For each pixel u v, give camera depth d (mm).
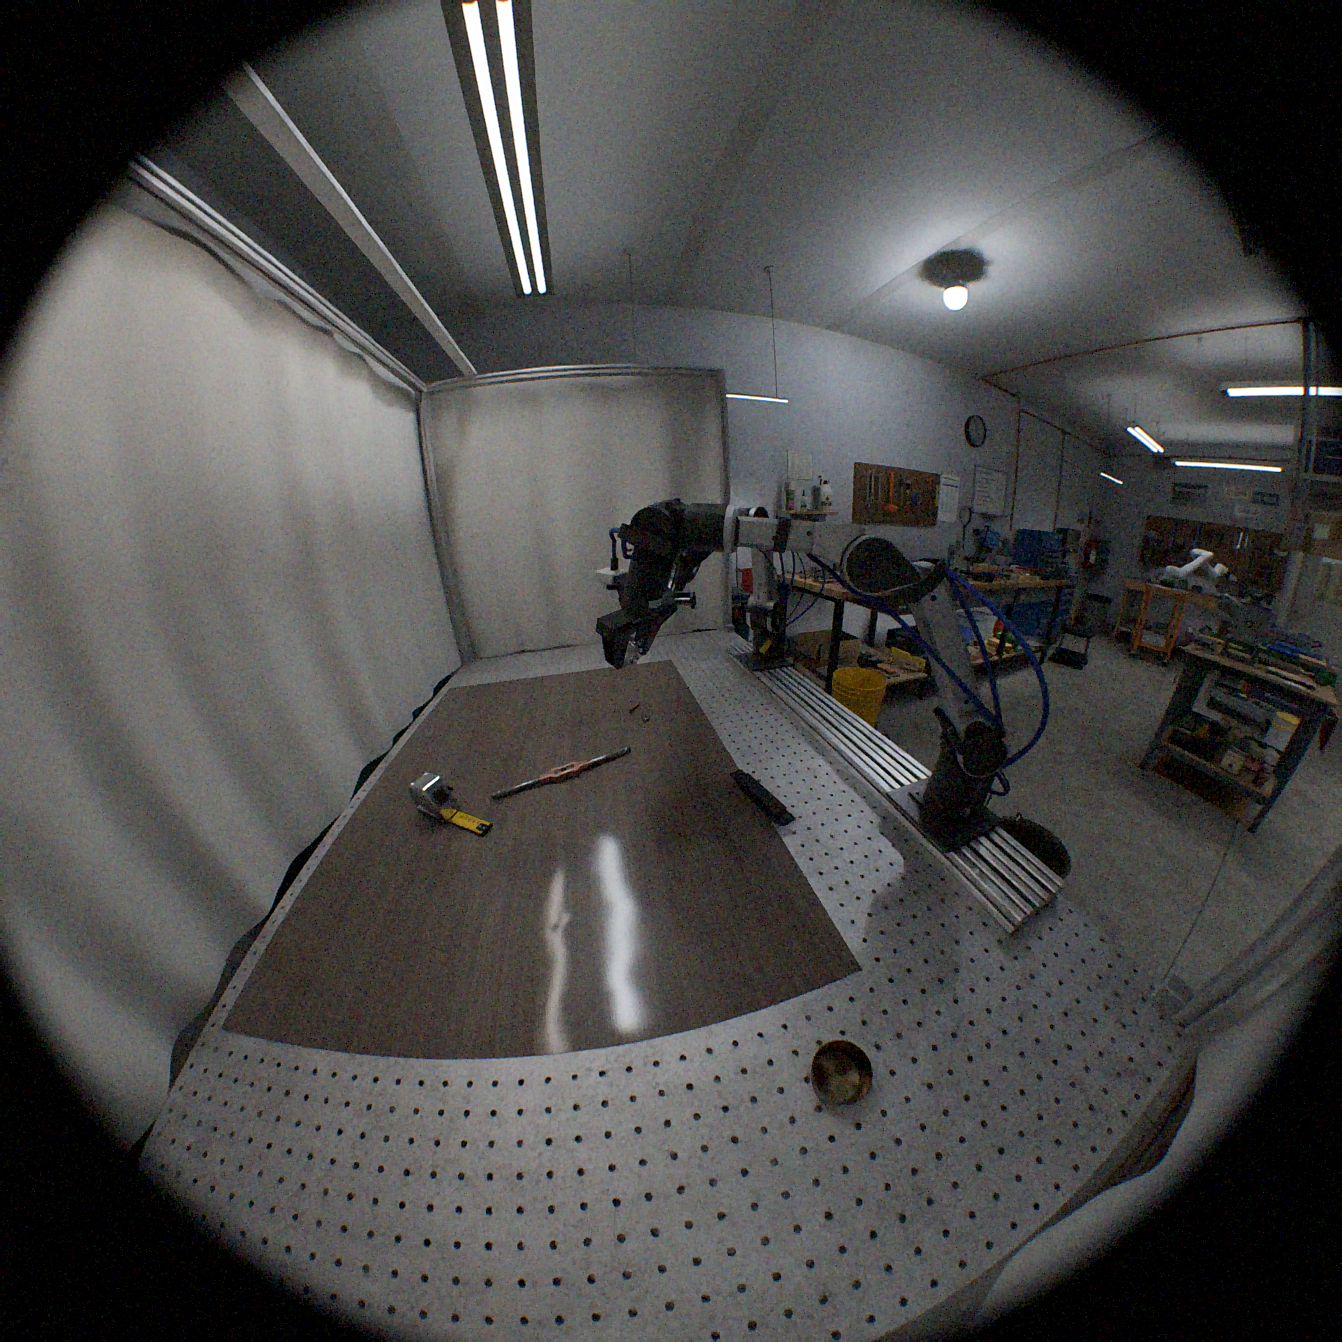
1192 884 648
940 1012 228
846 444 2313
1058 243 693
